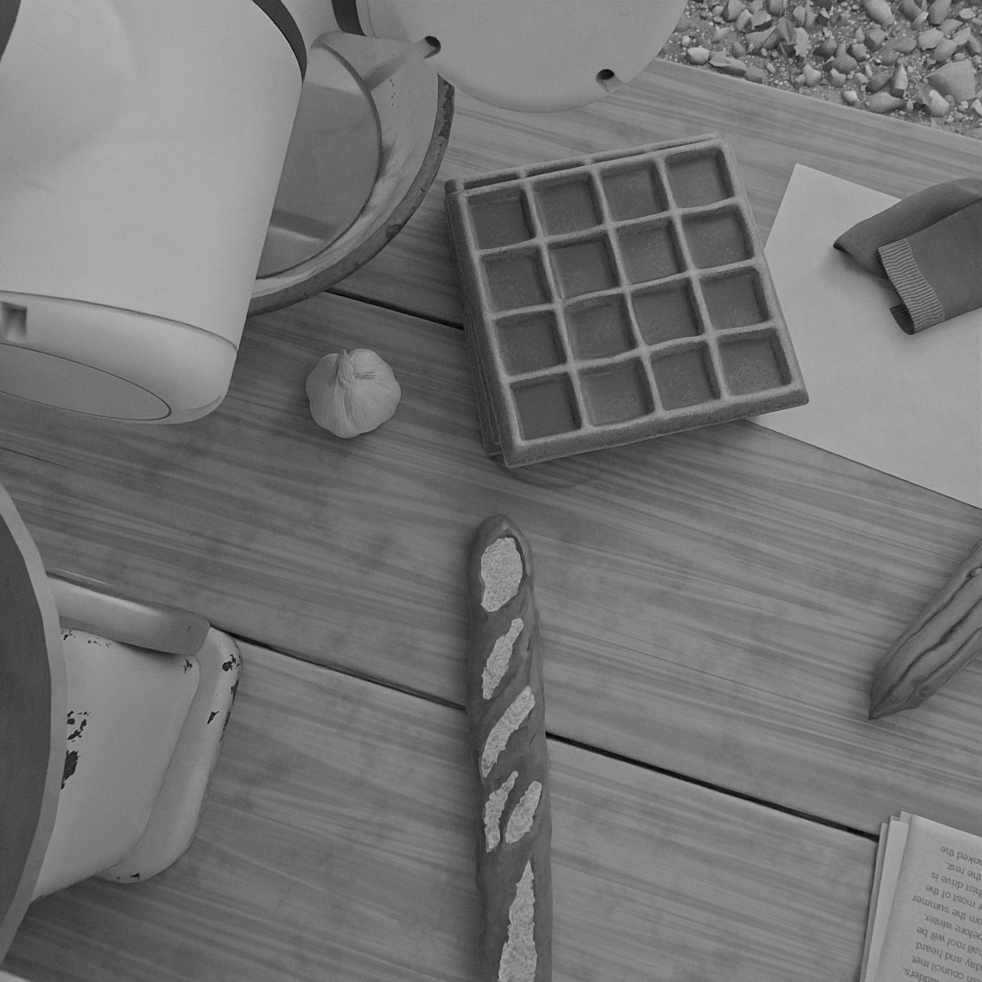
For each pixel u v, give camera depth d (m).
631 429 0.492
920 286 0.546
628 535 0.527
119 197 0.247
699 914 0.481
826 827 0.492
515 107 0.321
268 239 0.537
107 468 0.539
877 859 0.484
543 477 0.536
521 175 0.544
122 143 0.249
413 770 0.499
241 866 0.489
